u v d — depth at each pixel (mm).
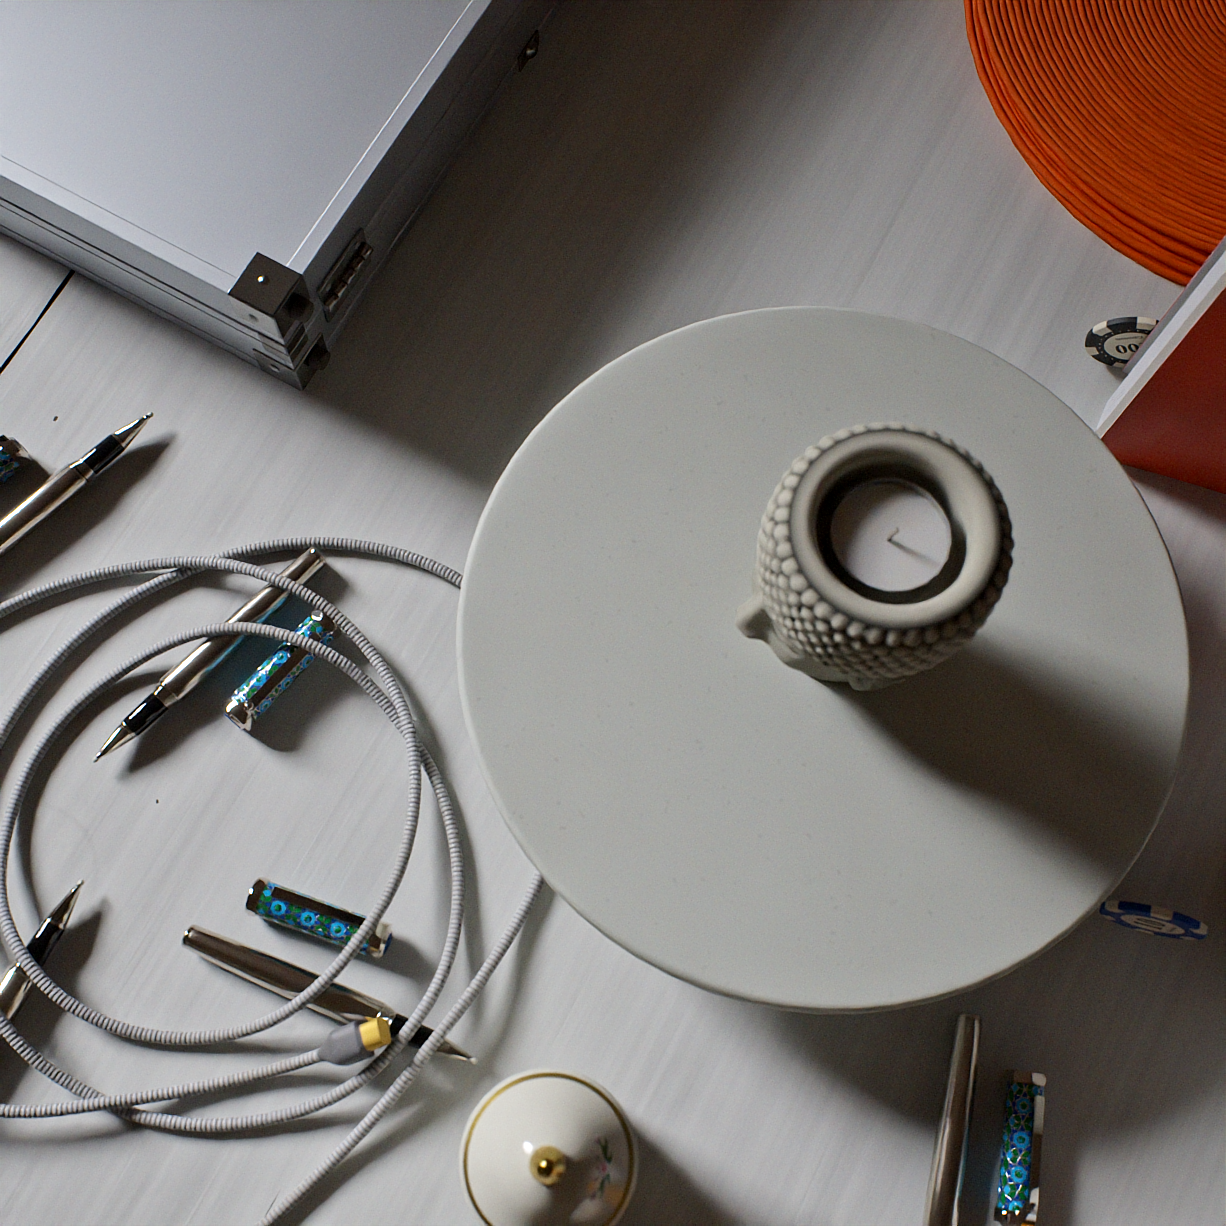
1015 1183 548
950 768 541
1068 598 560
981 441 577
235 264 589
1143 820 537
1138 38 689
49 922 569
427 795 597
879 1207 557
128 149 602
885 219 674
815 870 529
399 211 647
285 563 623
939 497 482
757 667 550
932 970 520
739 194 676
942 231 673
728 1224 554
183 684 596
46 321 652
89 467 623
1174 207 665
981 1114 567
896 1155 562
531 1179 449
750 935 523
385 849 590
